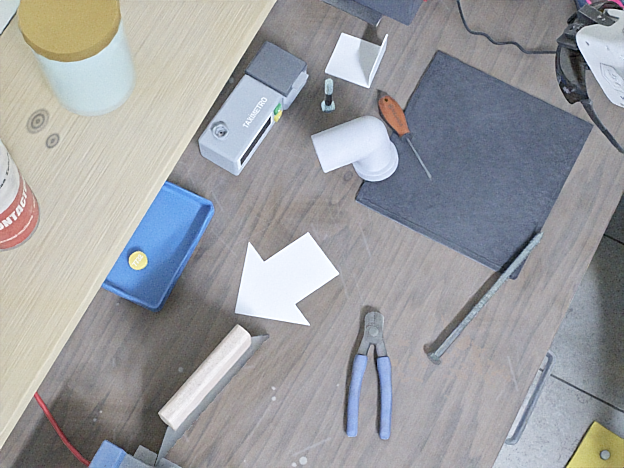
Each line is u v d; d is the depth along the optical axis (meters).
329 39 1.593
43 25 0.923
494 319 1.464
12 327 0.966
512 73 1.576
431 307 1.469
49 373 1.442
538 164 1.528
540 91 1.567
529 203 1.510
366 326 1.448
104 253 0.987
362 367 1.430
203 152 1.516
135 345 1.453
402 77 1.574
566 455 2.303
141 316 1.465
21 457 1.408
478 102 1.557
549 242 1.498
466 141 1.538
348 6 1.606
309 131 1.548
